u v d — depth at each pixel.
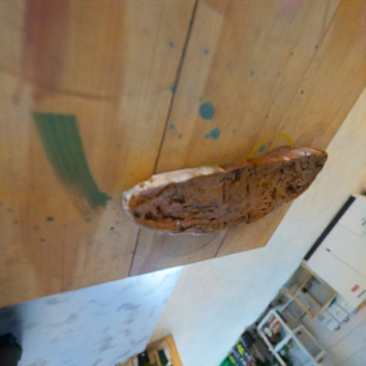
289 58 0.122
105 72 0.081
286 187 0.183
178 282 1.626
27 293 0.119
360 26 0.136
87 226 0.115
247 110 0.127
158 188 0.108
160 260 0.166
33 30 0.066
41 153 0.085
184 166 0.126
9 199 0.089
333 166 1.893
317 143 0.189
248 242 0.229
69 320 0.247
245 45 0.104
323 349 3.132
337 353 3.070
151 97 0.095
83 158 0.094
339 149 1.769
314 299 3.350
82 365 0.319
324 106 0.164
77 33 0.071
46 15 0.065
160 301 0.333
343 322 3.025
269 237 0.251
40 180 0.091
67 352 0.281
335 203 2.484
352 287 2.487
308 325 3.458
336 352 3.082
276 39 0.111
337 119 0.184
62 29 0.069
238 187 0.145
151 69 0.089
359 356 2.840
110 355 0.347
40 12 0.064
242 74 0.112
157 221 0.124
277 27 0.107
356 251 2.471
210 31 0.092
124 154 0.103
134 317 0.319
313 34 0.121
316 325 3.348
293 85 0.135
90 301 0.247
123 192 0.111
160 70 0.091
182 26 0.086
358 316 2.873
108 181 0.107
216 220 0.154
